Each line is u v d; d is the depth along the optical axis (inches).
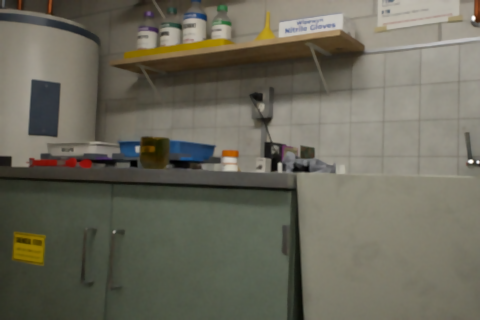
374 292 38.19
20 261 61.26
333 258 39.96
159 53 74.67
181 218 48.76
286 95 70.77
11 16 73.28
